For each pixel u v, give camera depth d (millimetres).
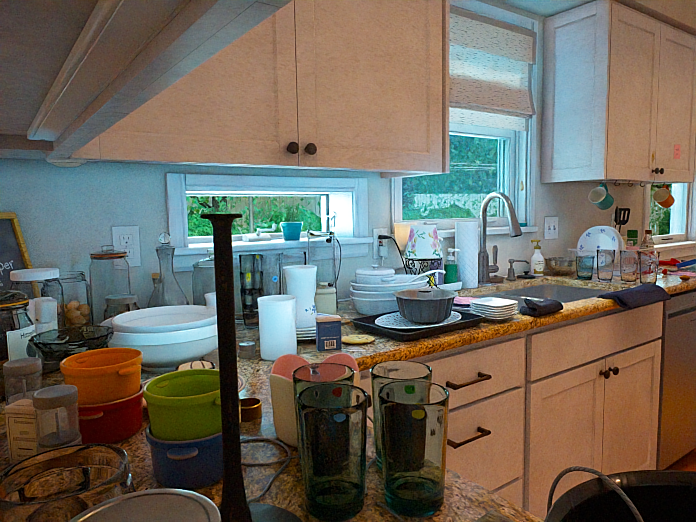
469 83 2174
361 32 1497
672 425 2212
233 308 473
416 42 1623
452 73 2121
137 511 295
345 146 1492
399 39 1582
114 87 521
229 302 469
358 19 1487
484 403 1455
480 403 1446
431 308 1402
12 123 805
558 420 1699
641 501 373
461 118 2186
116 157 1130
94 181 1401
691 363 2283
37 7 362
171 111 1198
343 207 1962
